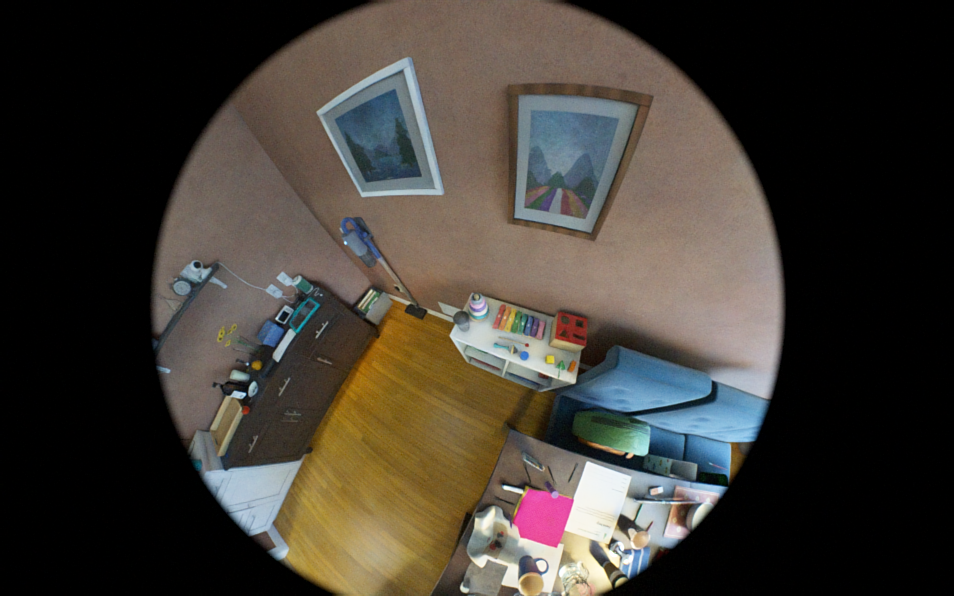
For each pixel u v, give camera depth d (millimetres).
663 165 244
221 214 587
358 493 1009
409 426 1297
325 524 840
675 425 550
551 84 222
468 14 155
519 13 137
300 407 1055
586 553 320
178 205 362
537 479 512
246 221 734
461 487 1012
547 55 188
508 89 258
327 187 793
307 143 558
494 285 947
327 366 1244
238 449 602
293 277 1149
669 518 295
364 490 1024
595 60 163
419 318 1767
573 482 480
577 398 887
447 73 270
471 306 909
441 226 740
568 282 688
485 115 334
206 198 482
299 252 1140
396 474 1094
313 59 250
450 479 1051
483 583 309
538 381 1052
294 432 1010
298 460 1048
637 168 281
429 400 1399
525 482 513
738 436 364
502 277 860
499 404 1312
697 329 496
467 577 328
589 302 721
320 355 1167
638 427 470
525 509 455
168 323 396
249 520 548
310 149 586
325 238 1307
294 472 996
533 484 504
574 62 181
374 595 523
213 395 668
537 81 236
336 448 1220
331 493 998
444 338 1697
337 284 1553
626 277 528
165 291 390
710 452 487
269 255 938
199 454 435
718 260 295
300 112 423
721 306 369
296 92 348
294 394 1001
